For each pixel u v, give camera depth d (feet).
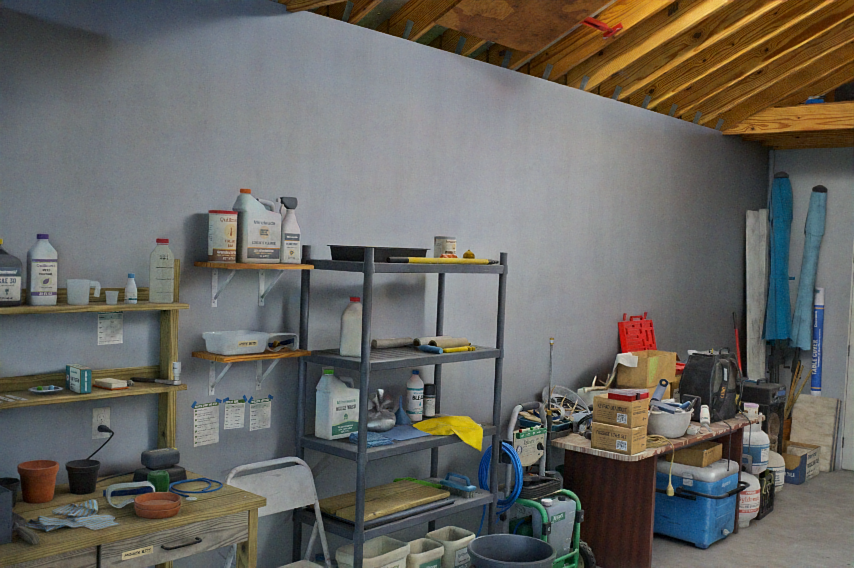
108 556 8.858
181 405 11.682
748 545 18.202
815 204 25.011
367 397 11.927
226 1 11.829
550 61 17.412
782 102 23.626
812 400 25.218
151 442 11.380
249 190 11.788
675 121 21.480
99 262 10.712
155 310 11.316
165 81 11.228
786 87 22.243
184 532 9.509
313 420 13.410
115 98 10.738
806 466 23.622
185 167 11.519
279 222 12.047
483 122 16.010
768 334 24.959
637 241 20.424
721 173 23.587
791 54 20.849
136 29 10.887
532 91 17.063
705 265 23.175
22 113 9.916
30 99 9.973
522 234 17.087
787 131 22.367
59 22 10.165
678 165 21.724
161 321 11.306
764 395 22.437
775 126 22.560
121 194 10.874
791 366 25.634
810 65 21.847
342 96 13.464
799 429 25.355
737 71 20.362
